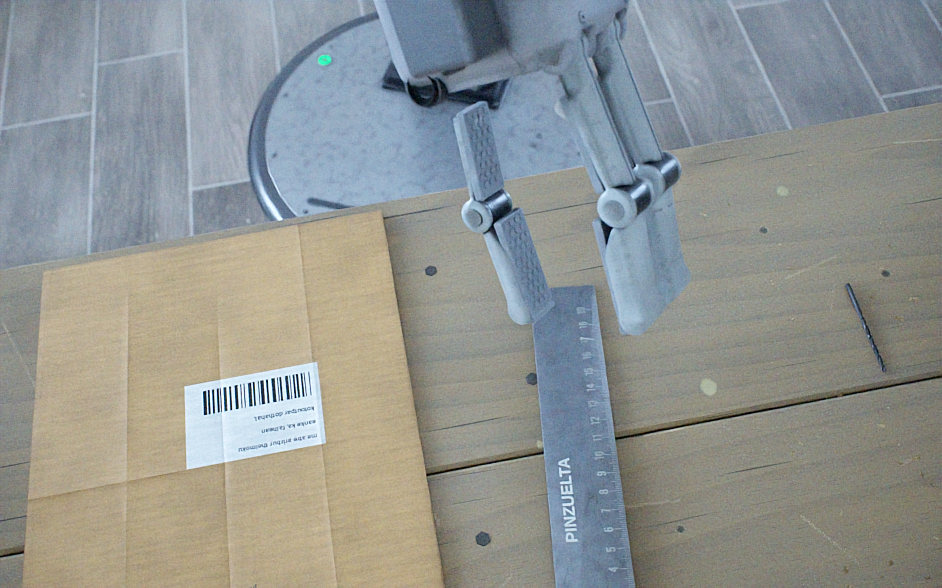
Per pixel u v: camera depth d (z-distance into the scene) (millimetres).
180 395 528
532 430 509
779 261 555
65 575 478
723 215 575
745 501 482
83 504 497
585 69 334
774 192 581
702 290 548
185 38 1840
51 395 532
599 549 466
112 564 480
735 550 469
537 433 508
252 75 1776
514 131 1328
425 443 508
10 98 1781
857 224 566
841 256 555
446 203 591
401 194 1281
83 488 502
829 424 501
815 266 552
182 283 567
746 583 461
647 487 489
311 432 511
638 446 500
